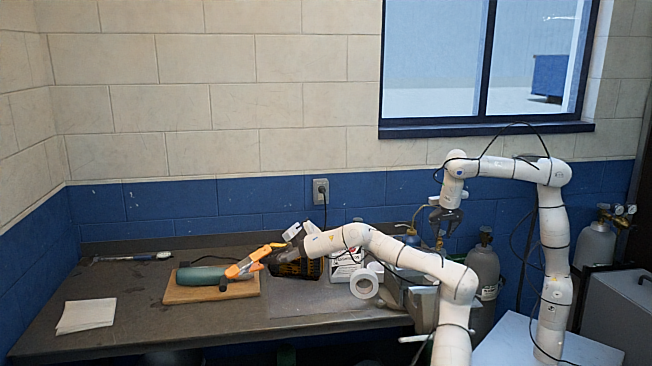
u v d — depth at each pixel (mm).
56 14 1757
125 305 1657
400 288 1583
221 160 2033
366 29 1980
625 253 2501
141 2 1796
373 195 2213
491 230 2244
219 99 1955
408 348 2370
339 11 1938
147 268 1935
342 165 2140
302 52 1960
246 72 1943
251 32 1900
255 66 1942
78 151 1915
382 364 2104
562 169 1441
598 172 2404
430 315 1396
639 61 2259
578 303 2228
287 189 2127
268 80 1969
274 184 2108
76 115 1873
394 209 2255
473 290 1154
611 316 1909
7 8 1540
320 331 1591
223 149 2020
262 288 1775
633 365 1809
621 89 2286
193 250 2108
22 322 1535
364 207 2223
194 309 1632
